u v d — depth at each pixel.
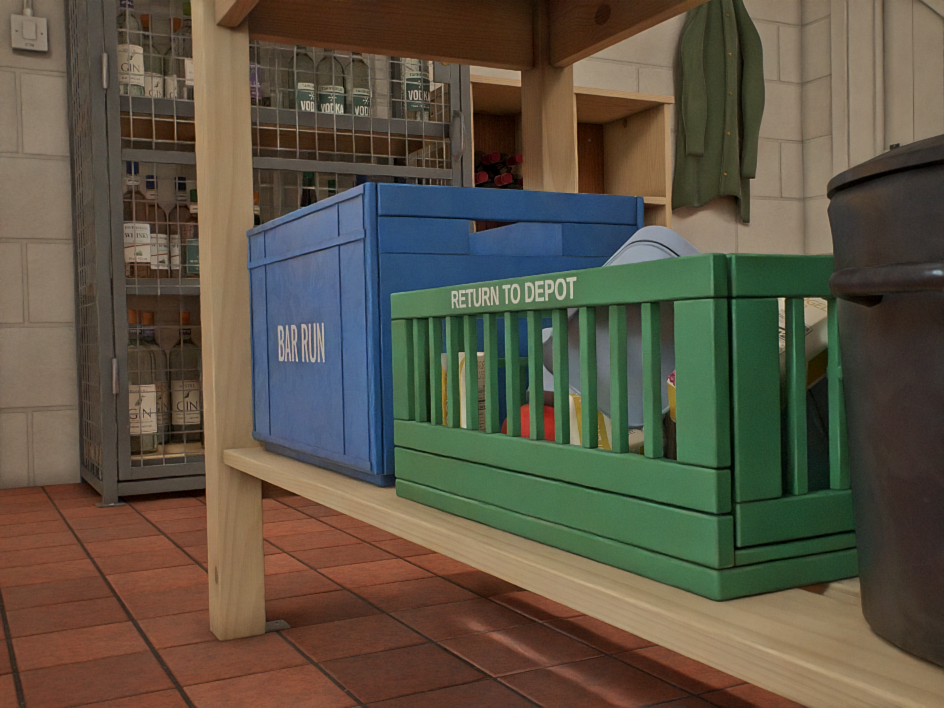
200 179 1.269
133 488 2.360
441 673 1.114
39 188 2.705
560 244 0.974
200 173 1.268
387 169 2.648
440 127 2.754
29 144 2.693
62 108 2.730
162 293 2.418
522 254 1.216
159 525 2.065
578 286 0.588
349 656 1.186
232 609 1.256
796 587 0.514
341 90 2.946
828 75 3.855
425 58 1.406
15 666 1.184
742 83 3.723
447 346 0.750
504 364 0.878
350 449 0.934
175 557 1.752
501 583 1.510
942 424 0.375
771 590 0.505
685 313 0.503
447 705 1.015
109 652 1.221
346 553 1.749
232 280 1.252
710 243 3.768
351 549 1.782
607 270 0.561
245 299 1.260
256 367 1.213
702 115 3.602
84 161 2.496
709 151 3.696
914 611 0.395
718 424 0.488
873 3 3.813
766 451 0.502
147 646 1.242
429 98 2.824
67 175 2.737
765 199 3.895
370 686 1.077
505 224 3.353
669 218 3.240
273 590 1.502
